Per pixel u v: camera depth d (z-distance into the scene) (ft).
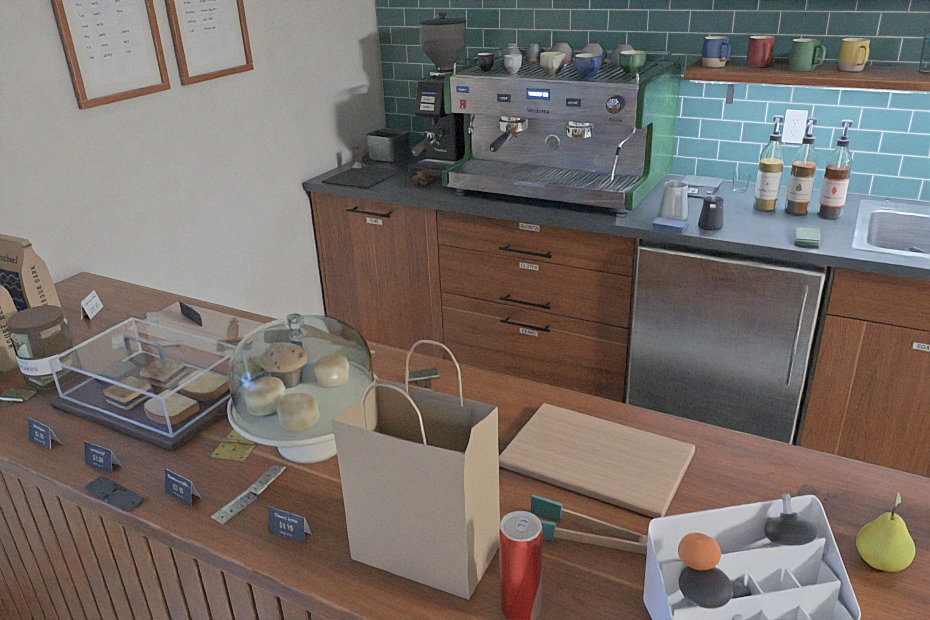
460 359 10.010
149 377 5.201
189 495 4.171
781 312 7.521
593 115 7.990
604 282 8.498
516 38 9.819
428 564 3.525
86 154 7.112
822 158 8.667
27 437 4.826
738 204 8.485
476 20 9.979
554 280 8.802
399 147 10.566
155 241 8.009
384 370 5.404
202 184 8.437
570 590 3.544
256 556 3.816
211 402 5.005
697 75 8.210
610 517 3.972
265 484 4.290
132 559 4.706
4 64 6.297
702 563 3.110
